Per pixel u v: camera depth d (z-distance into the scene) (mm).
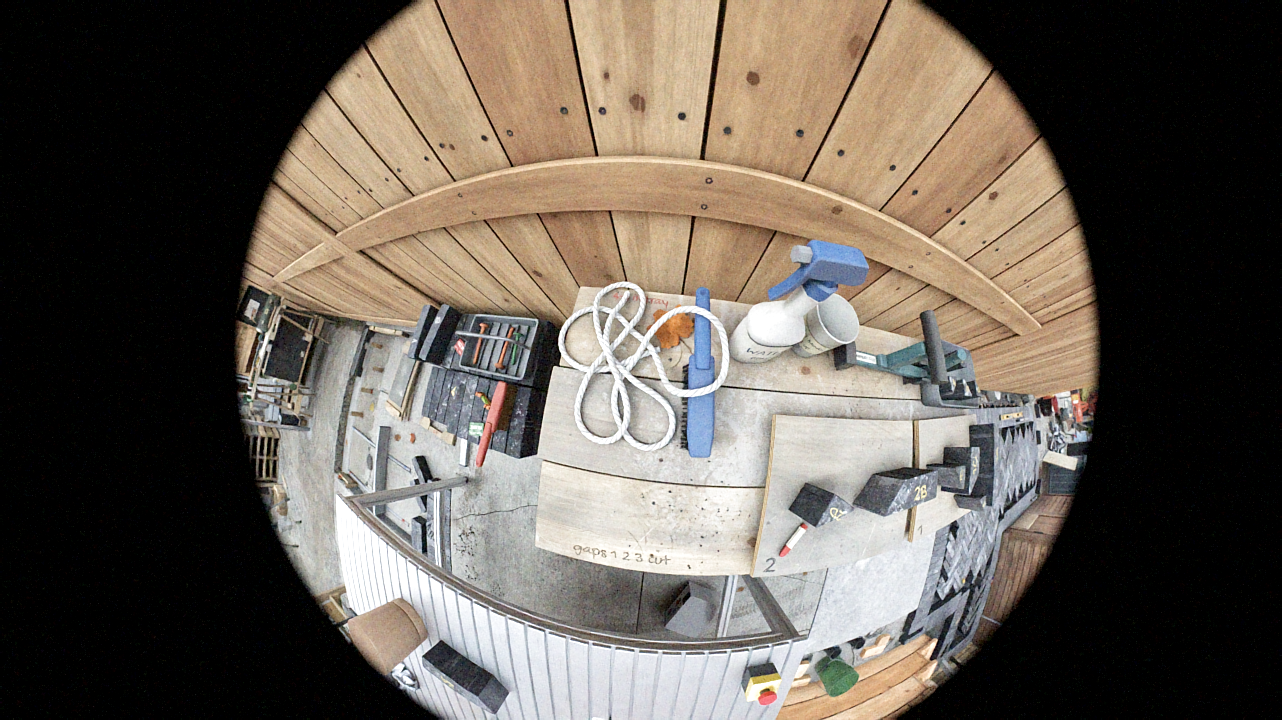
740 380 412
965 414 381
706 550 317
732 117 176
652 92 158
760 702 140
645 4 72
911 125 108
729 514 339
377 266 424
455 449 1068
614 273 507
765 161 220
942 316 401
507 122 173
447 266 484
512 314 810
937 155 119
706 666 232
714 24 87
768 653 237
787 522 300
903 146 134
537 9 62
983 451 270
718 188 258
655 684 216
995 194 102
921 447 329
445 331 671
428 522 808
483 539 846
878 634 615
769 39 90
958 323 401
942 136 97
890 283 365
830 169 203
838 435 345
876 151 156
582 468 359
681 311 373
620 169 243
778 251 371
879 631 626
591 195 285
